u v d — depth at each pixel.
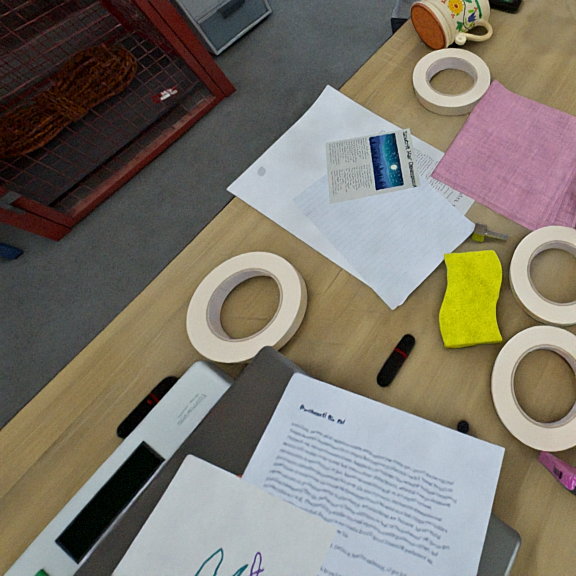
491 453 0.379
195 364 0.422
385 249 0.529
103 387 0.442
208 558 0.332
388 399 0.452
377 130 0.617
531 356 0.482
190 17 1.618
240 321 0.480
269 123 1.668
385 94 0.653
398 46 0.704
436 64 0.664
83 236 1.405
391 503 0.355
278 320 0.459
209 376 0.418
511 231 0.555
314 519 0.347
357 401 0.391
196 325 0.452
